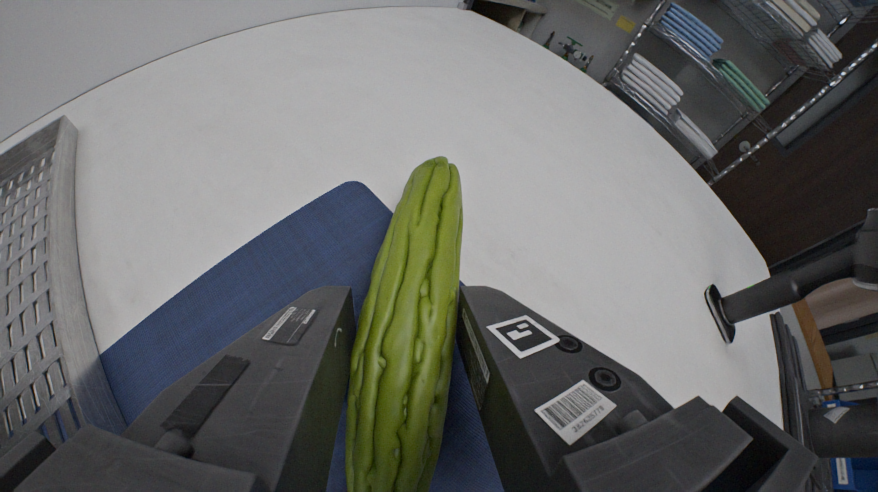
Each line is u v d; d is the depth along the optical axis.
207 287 0.092
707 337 0.167
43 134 0.069
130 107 0.125
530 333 0.065
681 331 0.160
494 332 0.065
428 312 0.081
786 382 0.162
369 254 0.126
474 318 0.073
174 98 0.144
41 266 0.052
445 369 0.079
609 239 0.187
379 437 0.060
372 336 0.076
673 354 0.145
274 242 0.114
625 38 1.015
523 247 0.157
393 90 0.211
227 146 0.135
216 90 0.160
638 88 0.910
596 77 1.278
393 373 0.068
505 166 0.193
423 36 0.317
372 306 0.084
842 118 0.369
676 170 0.359
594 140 0.277
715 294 0.193
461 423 0.095
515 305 0.081
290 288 0.106
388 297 0.082
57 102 0.092
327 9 0.308
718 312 0.179
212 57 0.186
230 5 0.195
